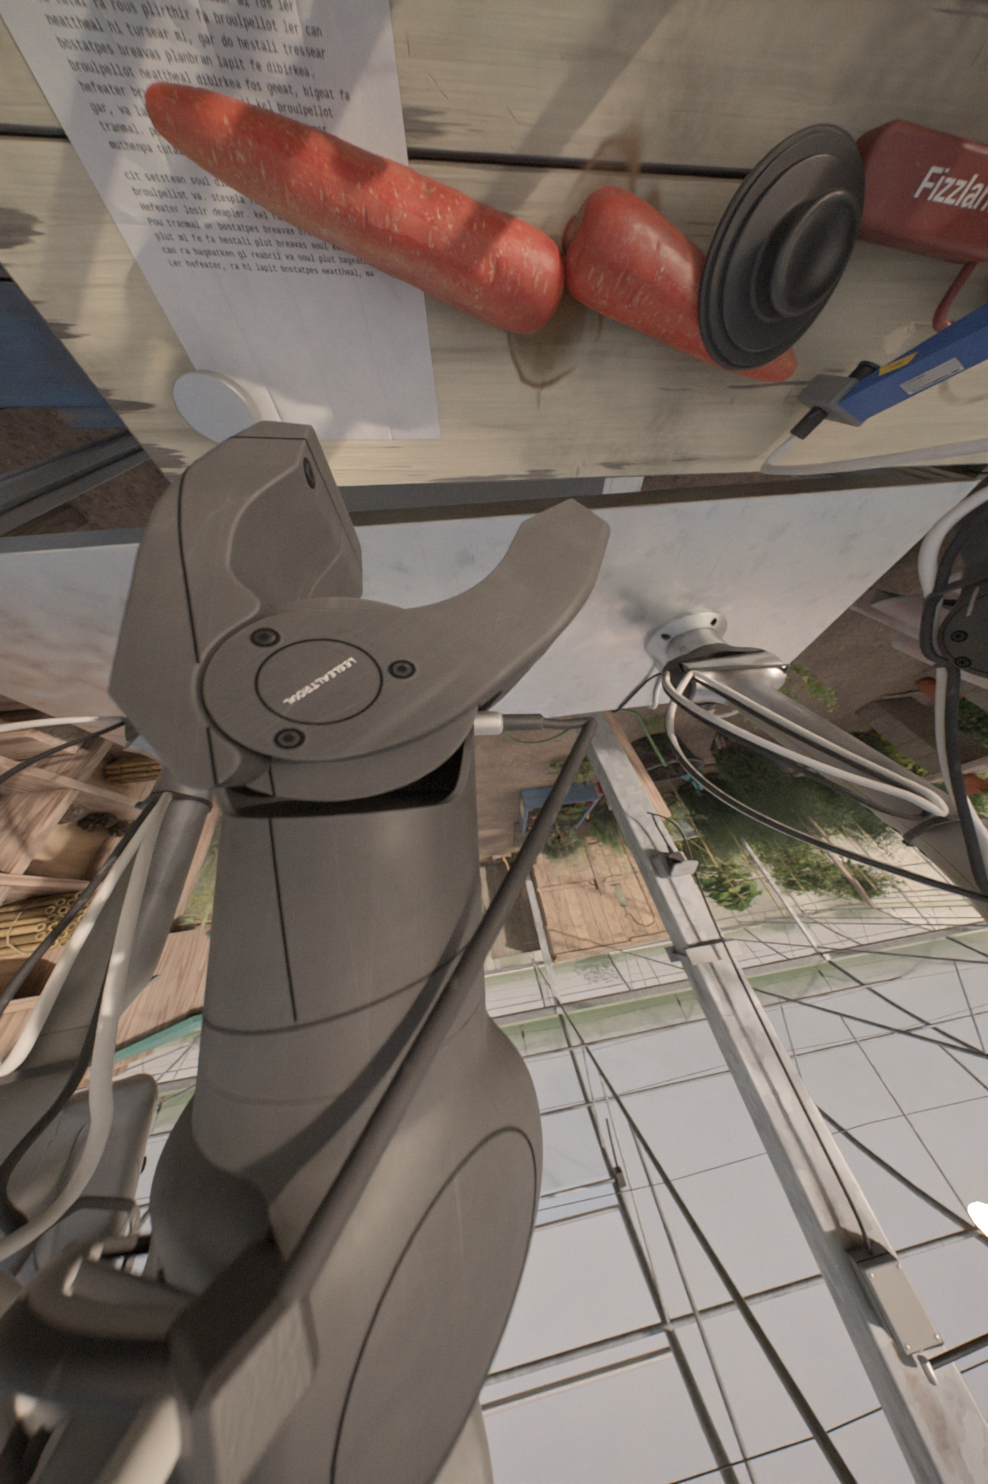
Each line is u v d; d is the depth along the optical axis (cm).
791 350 21.6
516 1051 9.8
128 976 22.6
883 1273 54.5
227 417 20.8
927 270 20.9
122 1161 17.4
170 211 15.8
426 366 21.3
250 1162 6.4
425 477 26.5
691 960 83.4
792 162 15.3
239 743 7.3
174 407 21.3
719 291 17.9
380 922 7.5
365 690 7.5
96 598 32.7
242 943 7.3
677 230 16.7
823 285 17.6
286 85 13.9
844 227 16.2
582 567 9.6
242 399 20.2
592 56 14.2
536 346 21.2
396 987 7.4
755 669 40.8
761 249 16.8
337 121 14.6
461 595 8.4
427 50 13.7
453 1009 7.2
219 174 13.9
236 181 14.0
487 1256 7.1
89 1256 7.3
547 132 15.5
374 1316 5.7
